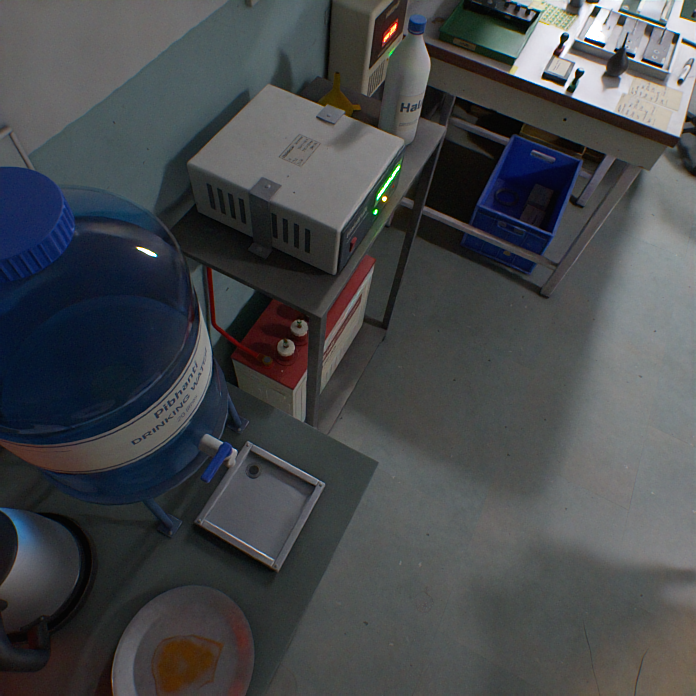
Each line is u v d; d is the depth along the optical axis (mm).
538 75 1524
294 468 854
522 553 1652
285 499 838
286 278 945
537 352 2032
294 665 1452
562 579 1623
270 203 870
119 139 788
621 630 1565
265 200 863
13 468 831
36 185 415
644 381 2007
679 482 1814
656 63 1550
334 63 1295
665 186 2579
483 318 2091
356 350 1873
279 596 772
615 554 1674
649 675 1511
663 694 1491
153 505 706
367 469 878
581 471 1804
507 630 1539
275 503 834
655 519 1742
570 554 1662
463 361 1984
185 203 1022
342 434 1799
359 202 884
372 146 954
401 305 2090
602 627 1564
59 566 677
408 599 1559
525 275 2221
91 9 648
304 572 791
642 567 1661
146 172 877
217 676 713
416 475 1749
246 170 897
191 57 851
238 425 887
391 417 1846
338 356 1769
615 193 1674
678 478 1821
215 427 721
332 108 994
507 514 1709
